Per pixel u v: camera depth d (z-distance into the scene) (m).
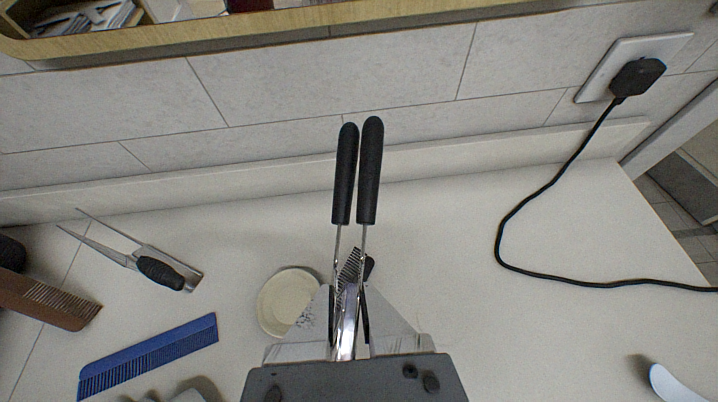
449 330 0.358
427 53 0.305
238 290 0.403
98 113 0.329
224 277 0.415
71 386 0.353
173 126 0.355
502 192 0.460
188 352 0.364
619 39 0.310
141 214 0.483
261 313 0.369
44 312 0.374
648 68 0.315
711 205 1.217
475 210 0.446
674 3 0.285
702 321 0.345
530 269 0.392
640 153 0.487
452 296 0.380
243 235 0.449
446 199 0.460
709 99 0.389
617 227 0.416
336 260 0.143
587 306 0.362
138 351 0.366
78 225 0.480
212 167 0.424
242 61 0.292
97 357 0.368
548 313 0.361
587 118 0.418
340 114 0.365
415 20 0.274
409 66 0.316
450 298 0.378
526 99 0.374
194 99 0.325
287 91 0.328
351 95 0.342
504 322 0.359
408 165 0.447
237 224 0.461
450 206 0.452
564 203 0.442
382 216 0.451
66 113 0.324
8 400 0.350
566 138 0.428
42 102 0.310
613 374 0.323
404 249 0.419
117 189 0.427
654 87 0.378
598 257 0.394
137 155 0.392
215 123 0.358
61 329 0.390
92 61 0.278
